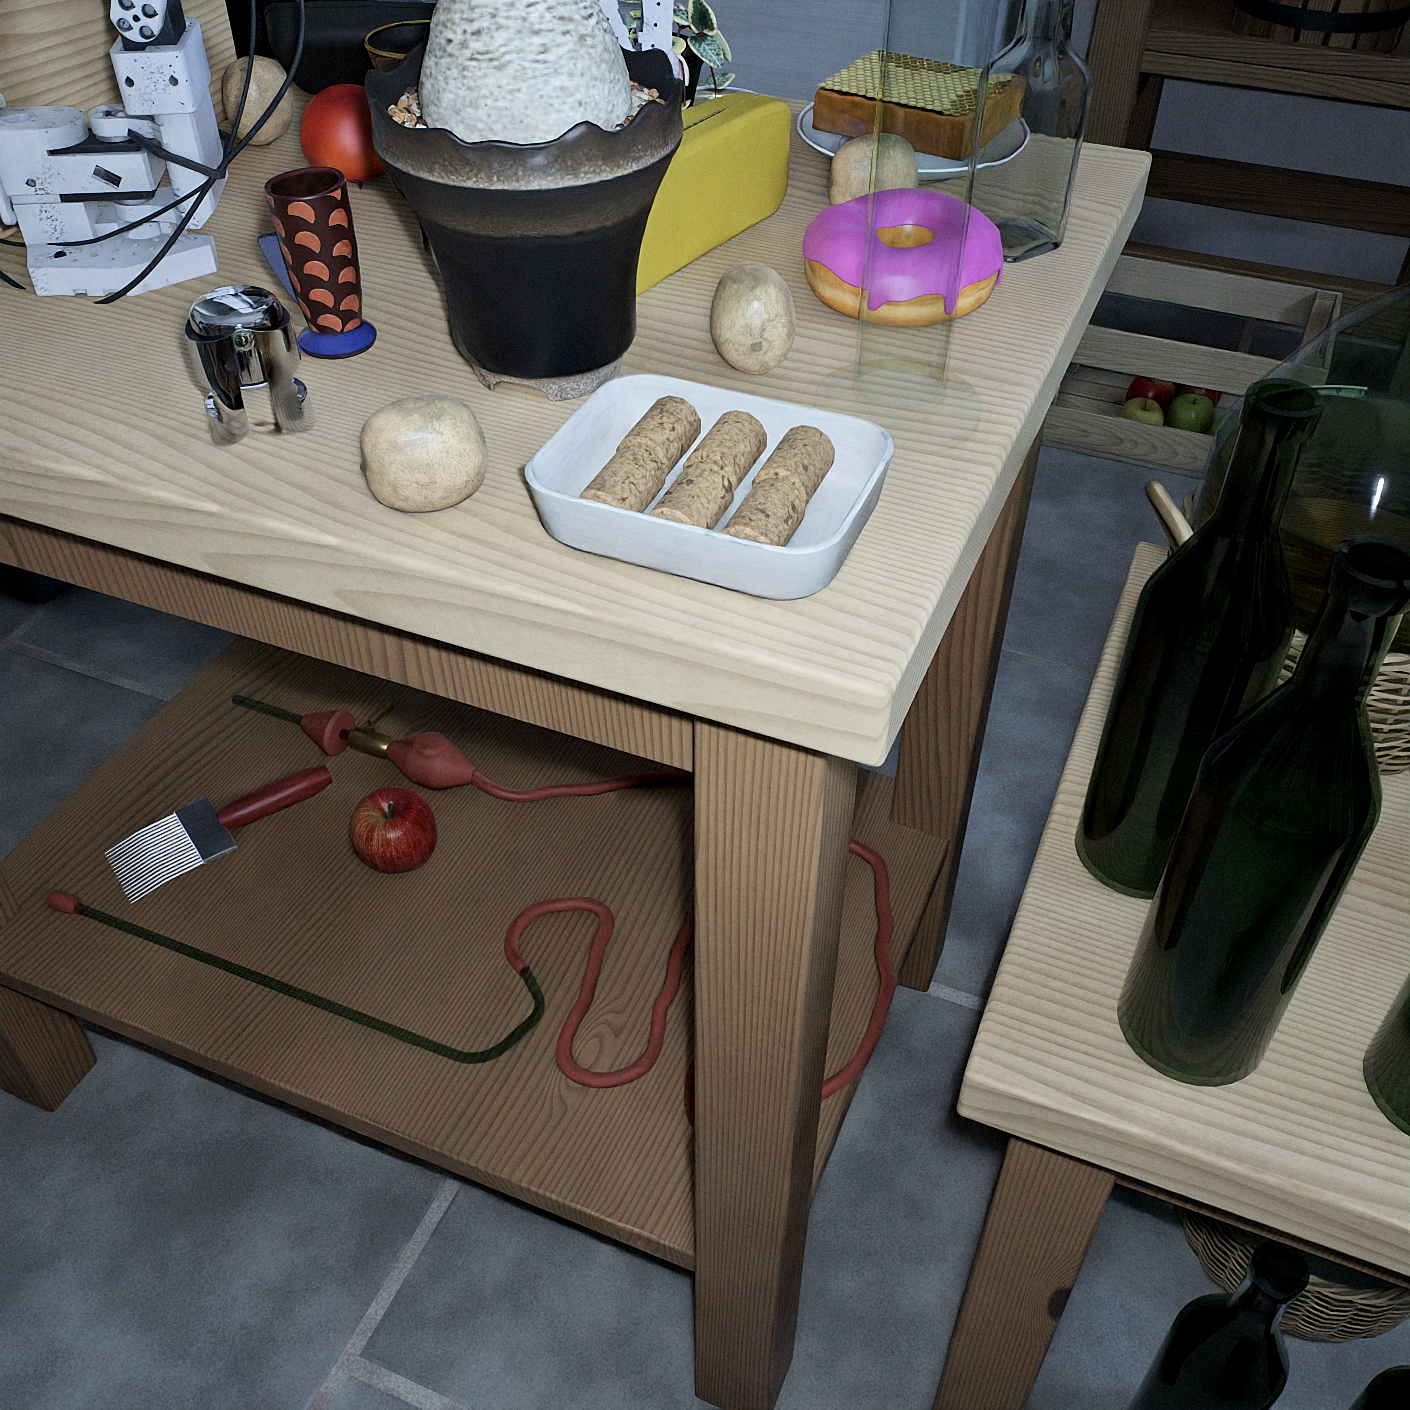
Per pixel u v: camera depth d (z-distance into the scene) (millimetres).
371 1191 1185
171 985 1075
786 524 529
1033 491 1978
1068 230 776
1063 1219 799
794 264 742
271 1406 1056
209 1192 1184
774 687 510
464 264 584
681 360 665
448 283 607
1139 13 1907
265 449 605
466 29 534
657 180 576
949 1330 1100
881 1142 1222
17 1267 1135
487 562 545
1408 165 2314
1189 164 2390
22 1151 1211
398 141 546
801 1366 1079
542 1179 956
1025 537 1895
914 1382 1071
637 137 546
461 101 543
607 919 1110
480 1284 1126
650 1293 1121
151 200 720
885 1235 1158
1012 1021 721
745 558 511
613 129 565
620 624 521
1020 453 646
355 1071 1019
